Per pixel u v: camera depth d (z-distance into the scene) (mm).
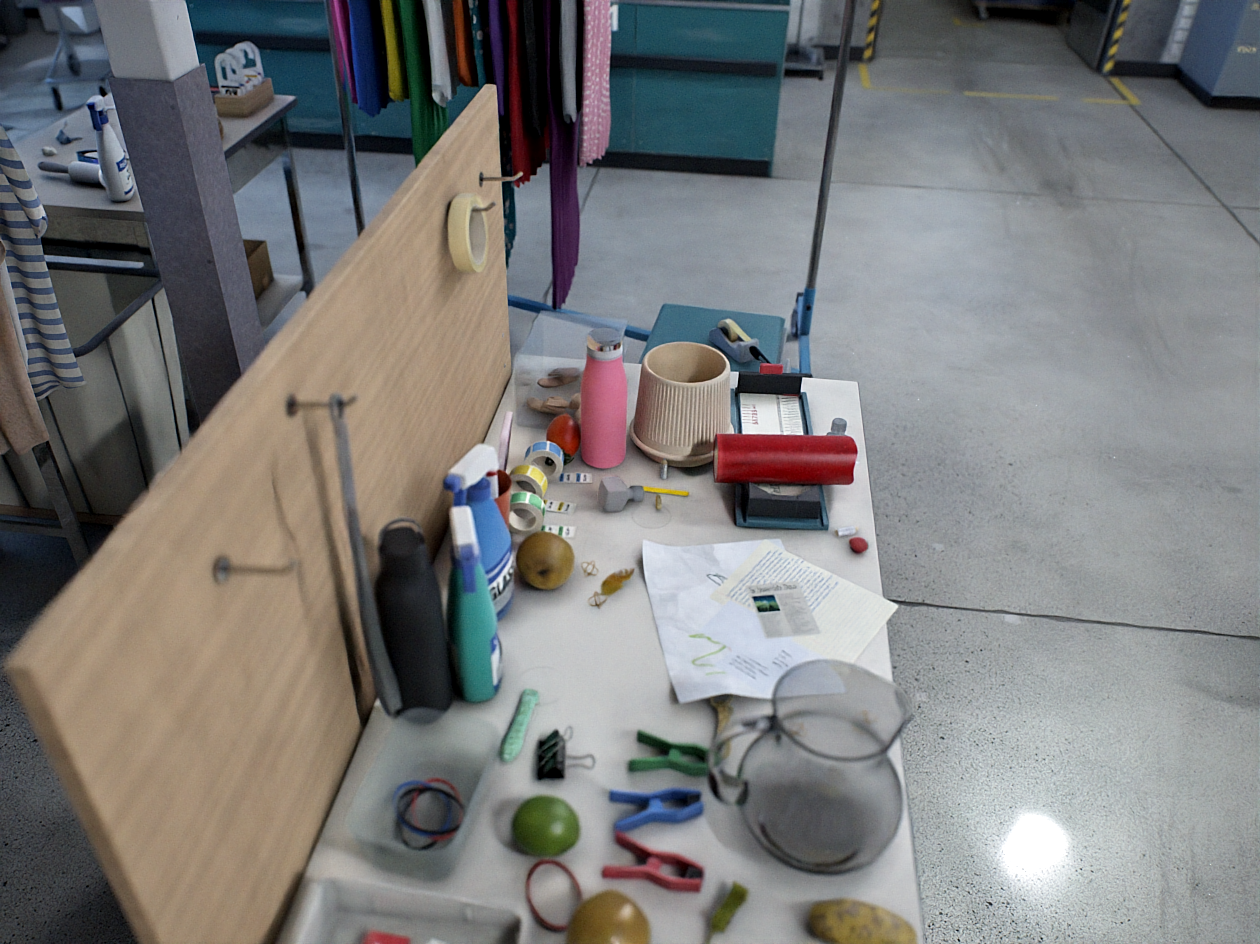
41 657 593
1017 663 2466
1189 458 3184
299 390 922
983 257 4372
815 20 6785
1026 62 6990
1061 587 2689
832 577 1410
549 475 1566
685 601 1365
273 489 886
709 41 4715
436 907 978
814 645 1303
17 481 2549
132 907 734
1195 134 5796
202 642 784
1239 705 2374
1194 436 3285
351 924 988
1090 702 2371
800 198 4876
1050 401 3439
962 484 3048
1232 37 5928
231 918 880
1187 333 3853
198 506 759
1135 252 4449
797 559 1438
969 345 3741
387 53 2915
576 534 1474
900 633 2539
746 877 1041
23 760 2176
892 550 2796
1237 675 2450
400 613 1075
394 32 2894
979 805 2137
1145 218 4766
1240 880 2010
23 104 5783
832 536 1483
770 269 4229
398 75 2966
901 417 3338
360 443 1093
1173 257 4415
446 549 1442
